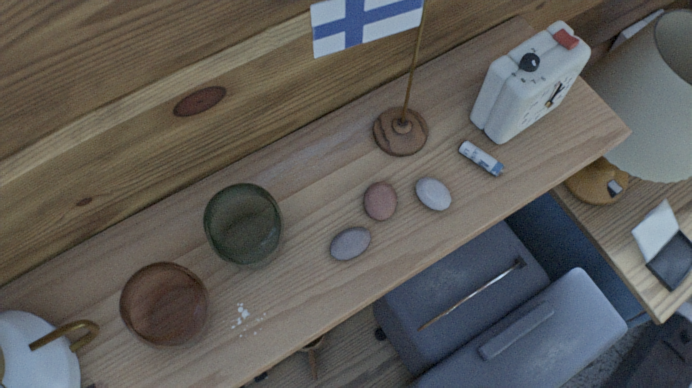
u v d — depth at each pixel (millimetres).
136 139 467
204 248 537
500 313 954
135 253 534
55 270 524
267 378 1164
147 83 439
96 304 510
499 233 1018
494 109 557
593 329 910
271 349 496
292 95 549
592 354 892
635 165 817
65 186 462
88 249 534
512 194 570
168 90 447
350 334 1208
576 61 526
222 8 405
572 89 632
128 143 466
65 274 522
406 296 961
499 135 575
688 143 759
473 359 886
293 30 476
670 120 740
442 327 938
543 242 1232
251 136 567
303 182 572
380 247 541
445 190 553
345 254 525
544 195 1134
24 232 476
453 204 564
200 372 485
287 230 547
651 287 985
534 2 689
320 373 1171
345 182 573
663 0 993
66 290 515
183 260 531
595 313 922
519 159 589
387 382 1165
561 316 920
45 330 460
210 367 487
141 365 486
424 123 596
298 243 541
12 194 428
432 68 642
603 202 1043
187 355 492
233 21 422
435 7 568
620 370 1621
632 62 765
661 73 715
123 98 433
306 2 457
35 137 410
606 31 944
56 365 444
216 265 530
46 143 418
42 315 503
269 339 500
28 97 365
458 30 636
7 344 424
